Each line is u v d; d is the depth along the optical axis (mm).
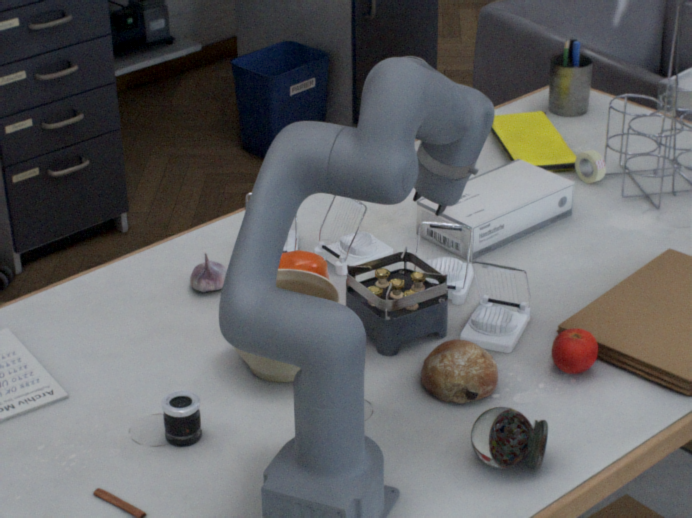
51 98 3769
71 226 3970
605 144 2399
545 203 2246
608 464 1726
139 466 1743
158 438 1794
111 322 2046
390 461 1741
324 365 1511
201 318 2050
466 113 1668
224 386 1894
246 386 1893
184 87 5132
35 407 1853
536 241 2234
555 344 1882
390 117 1532
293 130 1586
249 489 1698
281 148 1580
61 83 3773
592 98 2743
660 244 2217
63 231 3957
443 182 1809
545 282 2120
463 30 5598
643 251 2198
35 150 3795
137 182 4439
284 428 1807
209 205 4286
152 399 1871
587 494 1692
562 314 2038
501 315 1994
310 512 1566
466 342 1863
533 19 3665
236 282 1553
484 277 2137
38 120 3766
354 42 4470
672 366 1865
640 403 1838
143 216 4231
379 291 1955
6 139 3720
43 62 3711
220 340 1996
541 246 2219
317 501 1557
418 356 1948
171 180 4446
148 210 4265
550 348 1959
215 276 2092
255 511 1662
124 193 4056
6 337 2004
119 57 4741
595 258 2182
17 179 3789
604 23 3734
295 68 4671
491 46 3647
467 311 2051
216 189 4382
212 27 5309
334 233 2273
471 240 2160
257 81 4420
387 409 1839
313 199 2383
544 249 2211
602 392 1862
